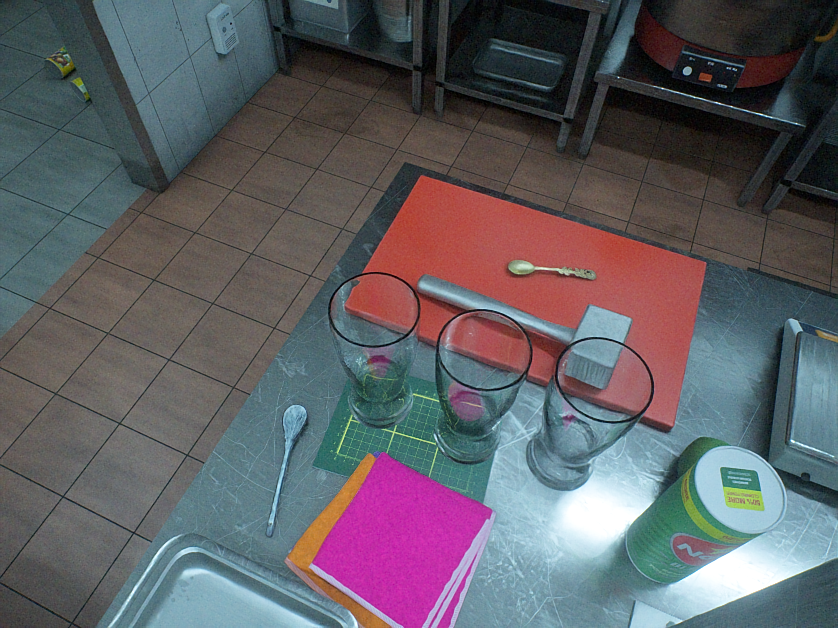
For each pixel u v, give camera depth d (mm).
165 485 1443
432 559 583
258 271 1804
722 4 1561
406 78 2334
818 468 618
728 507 454
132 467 1466
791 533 618
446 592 572
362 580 571
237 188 1992
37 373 1602
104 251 1835
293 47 2396
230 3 1971
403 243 803
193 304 1734
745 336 749
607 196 2002
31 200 1946
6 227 1881
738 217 1960
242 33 2079
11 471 1455
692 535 486
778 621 346
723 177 2062
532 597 580
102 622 562
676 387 691
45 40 2430
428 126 2181
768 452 666
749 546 610
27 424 1523
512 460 656
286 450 649
